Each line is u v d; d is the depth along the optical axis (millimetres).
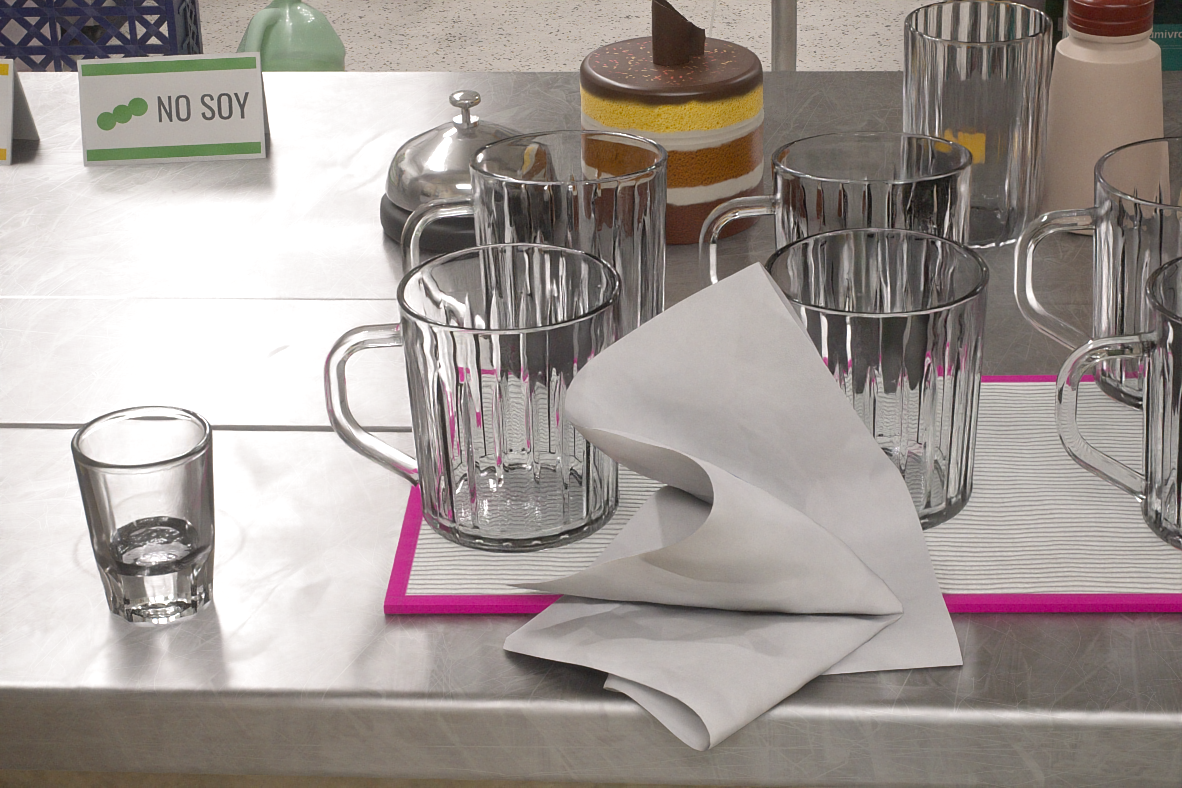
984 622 864
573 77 1395
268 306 1123
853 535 900
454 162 1165
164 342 1092
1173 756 817
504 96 1370
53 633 875
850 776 830
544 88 1380
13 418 1028
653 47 1172
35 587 904
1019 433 982
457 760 840
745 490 823
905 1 4567
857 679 834
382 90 1384
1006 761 823
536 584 847
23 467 989
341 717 836
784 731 825
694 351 866
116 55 4413
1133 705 816
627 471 963
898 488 894
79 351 1086
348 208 1227
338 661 853
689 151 1154
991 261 1146
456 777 844
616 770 836
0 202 1248
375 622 875
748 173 1176
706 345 865
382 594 892
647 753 833
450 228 1164
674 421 894
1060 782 825
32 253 1187
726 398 881
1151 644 848
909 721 820
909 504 896
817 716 822
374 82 1397
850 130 1306
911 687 829
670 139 1151
